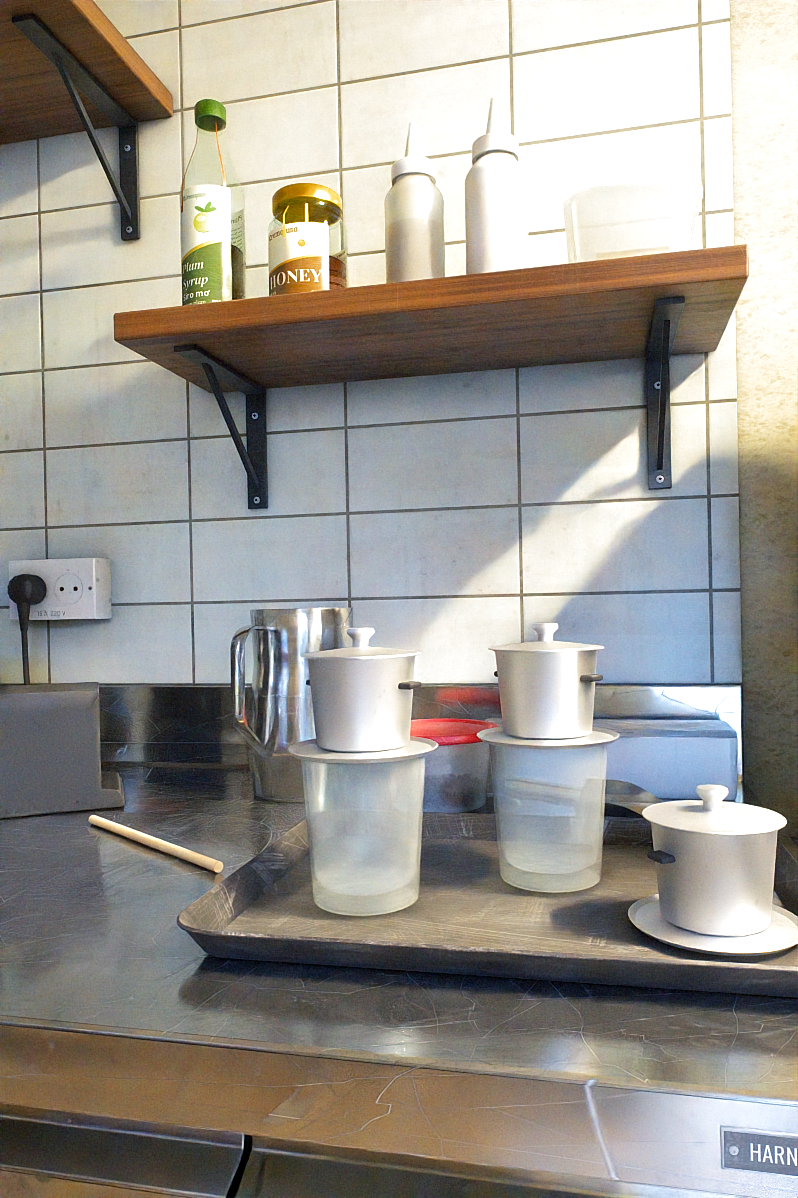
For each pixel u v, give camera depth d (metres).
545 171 0.937
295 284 0.832
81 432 1.068
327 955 0.434
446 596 0.965
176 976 0.435
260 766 0.834
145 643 1.050
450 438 0.963
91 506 1.065
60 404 1.074
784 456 0.893
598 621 0.928
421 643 0.972
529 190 0.941
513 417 0.947
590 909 0.511
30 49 0.906
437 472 0.967
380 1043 0.364
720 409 0.898
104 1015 0.394
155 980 0.431
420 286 0.754
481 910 0.513
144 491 1.049
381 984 0.421
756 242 0.897
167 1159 0.422
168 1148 0.427
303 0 0.998
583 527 0.931
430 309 0.754
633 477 0.918
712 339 0.855
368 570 0.986
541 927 0.484
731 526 0.897
